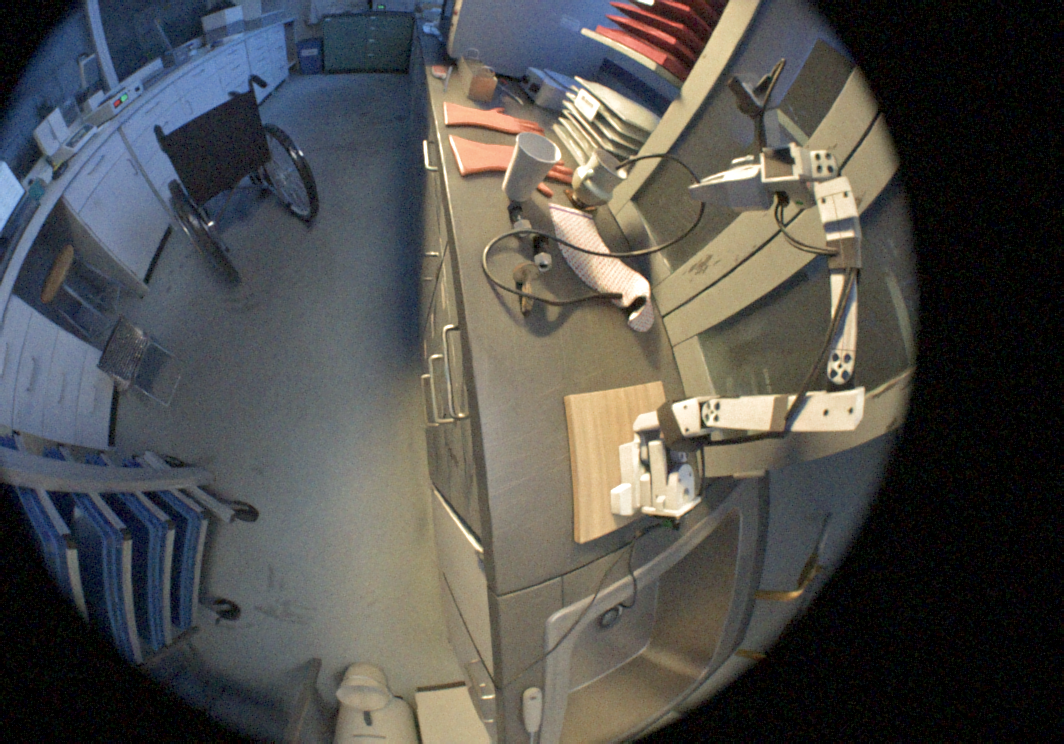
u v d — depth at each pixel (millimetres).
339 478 894
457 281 341
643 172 364
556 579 174
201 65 993
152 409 796
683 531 195
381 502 877
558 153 340
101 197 579
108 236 678
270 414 955
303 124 1979
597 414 257
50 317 460
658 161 326
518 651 122
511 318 311
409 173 1775
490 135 517
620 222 439
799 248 75
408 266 1404
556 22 560
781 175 80
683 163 189
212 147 758
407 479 938
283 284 1242
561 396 275
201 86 1099
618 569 176
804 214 109
